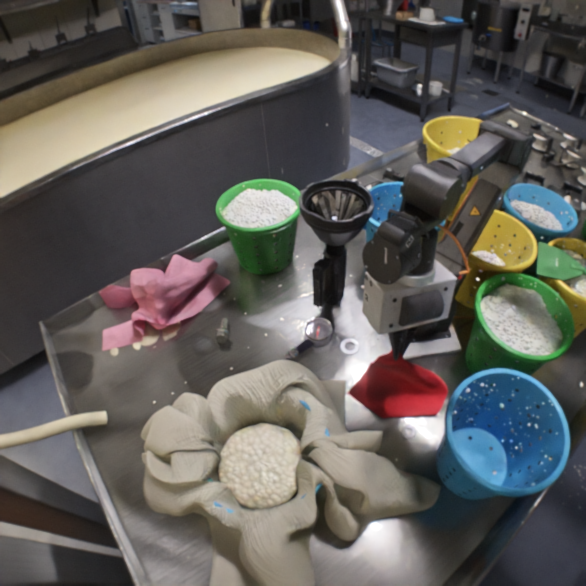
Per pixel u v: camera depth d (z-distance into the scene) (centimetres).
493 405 55.8
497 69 391.7
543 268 64.3
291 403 51.3
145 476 45.5
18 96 221.9
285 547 38.5
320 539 50.3
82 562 44.4
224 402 51.4
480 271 76.3
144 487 45.5
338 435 46.3
